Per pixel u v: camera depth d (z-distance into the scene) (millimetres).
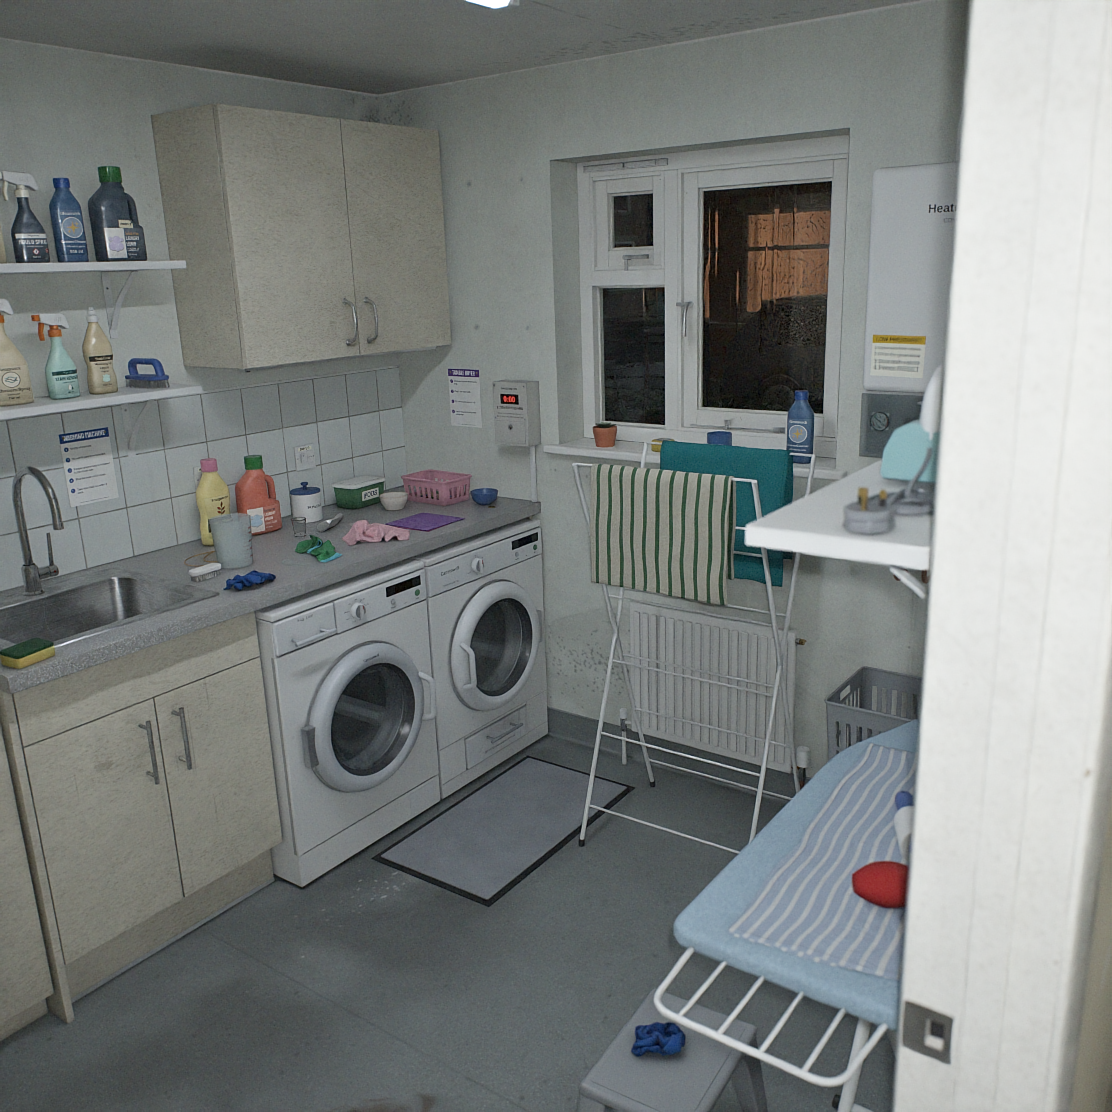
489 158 3449
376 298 3375
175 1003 2534
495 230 3506
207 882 2757
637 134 3110
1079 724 788
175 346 3151
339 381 3697
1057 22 676
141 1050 2383
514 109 3344
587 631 3697
